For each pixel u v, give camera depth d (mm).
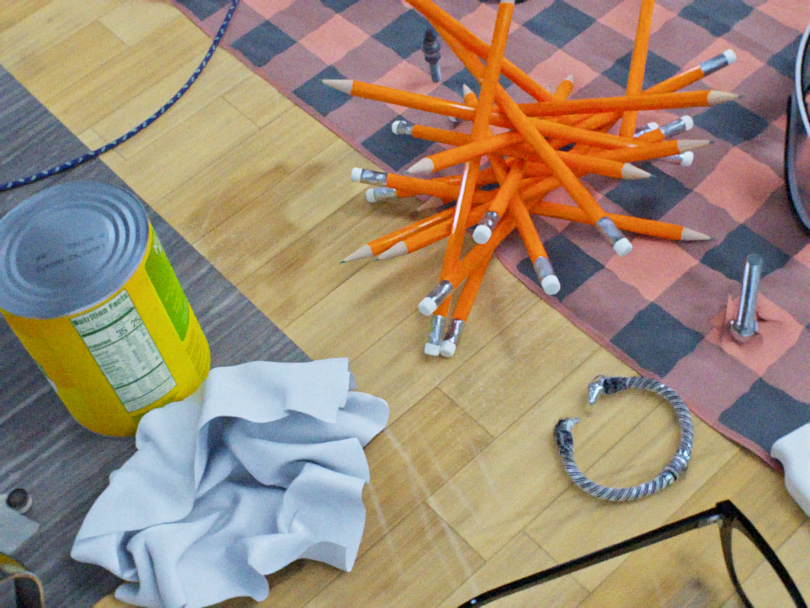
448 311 599
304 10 752
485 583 511
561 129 583
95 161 698
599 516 522
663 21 700
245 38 744
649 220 602
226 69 731
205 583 504
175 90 726
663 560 506
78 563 543
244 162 681
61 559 546
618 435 544
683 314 577
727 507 466
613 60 687
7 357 620
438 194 615
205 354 591
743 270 528
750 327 556
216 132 699
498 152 599
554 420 554
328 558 516
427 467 548
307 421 532
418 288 610
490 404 563
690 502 520
